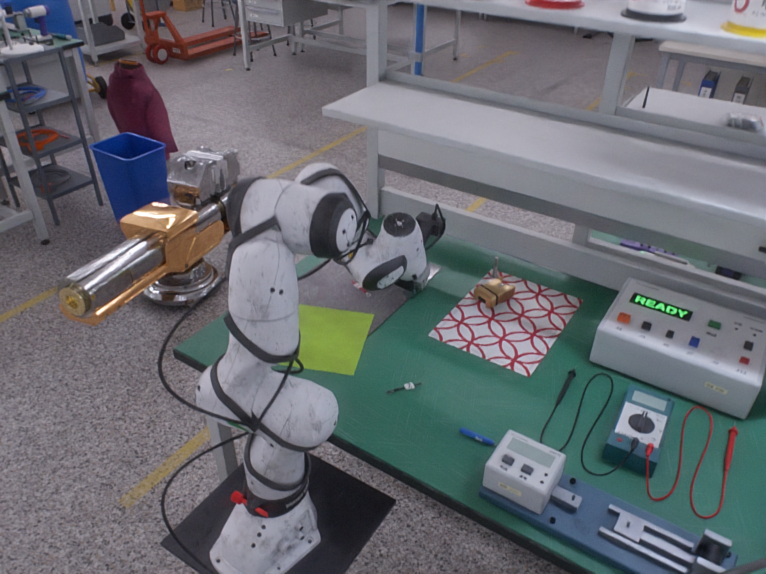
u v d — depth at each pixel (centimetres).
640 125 139.9
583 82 573.1
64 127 466.8
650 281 153.8
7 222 309.9
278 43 671.2
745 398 123.2
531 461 108.1
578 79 580.4
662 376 131.2
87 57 619.7
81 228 345.0
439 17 784.0
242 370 101.3
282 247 96.8
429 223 153.3
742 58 365.2
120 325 276.2
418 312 154.7
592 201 150.8
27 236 337.3
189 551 114.9
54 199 340.6
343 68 598.7
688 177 121.9
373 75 168.9
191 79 565.2
